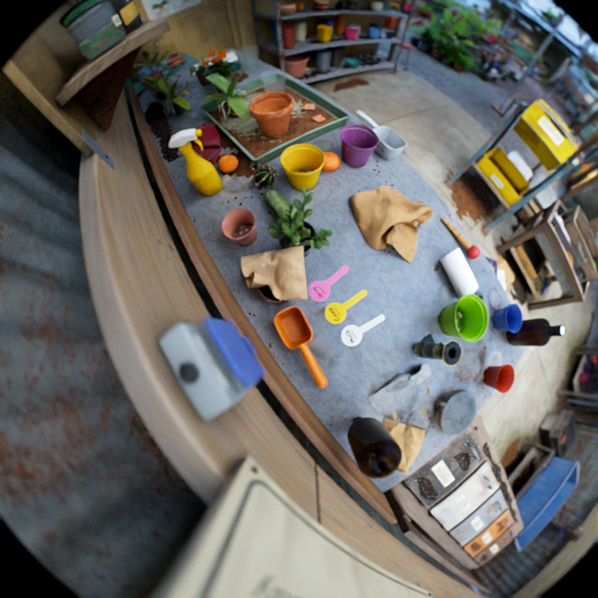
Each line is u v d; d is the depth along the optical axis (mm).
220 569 53
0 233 78
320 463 675
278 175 652
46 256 160
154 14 496
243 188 644
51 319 147
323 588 75
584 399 1104
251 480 153
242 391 224
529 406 1274
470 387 538
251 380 224
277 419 362
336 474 707
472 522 500
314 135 662
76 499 58
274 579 66
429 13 2969
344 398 541
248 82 769
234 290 587
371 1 892
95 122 227
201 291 785
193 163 497
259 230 618
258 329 571
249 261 523
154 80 598
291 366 555
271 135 660
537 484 717
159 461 180
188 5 579
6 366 63
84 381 160
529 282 1337
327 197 637
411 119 1784
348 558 134
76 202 252
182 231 471
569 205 1584
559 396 1262
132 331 167
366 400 539
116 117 369
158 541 90
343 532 204
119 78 186
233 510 106
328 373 552
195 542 65
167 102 634
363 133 592
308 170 655
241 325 466
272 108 625
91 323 217
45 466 56
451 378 545
